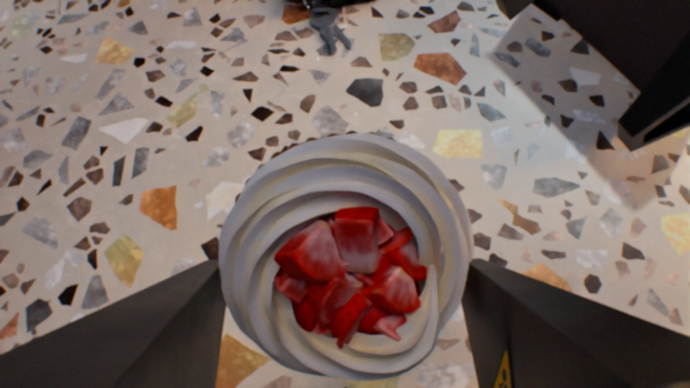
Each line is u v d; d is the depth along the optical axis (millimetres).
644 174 326
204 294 121
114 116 351
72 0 421
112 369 69
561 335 84
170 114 351
